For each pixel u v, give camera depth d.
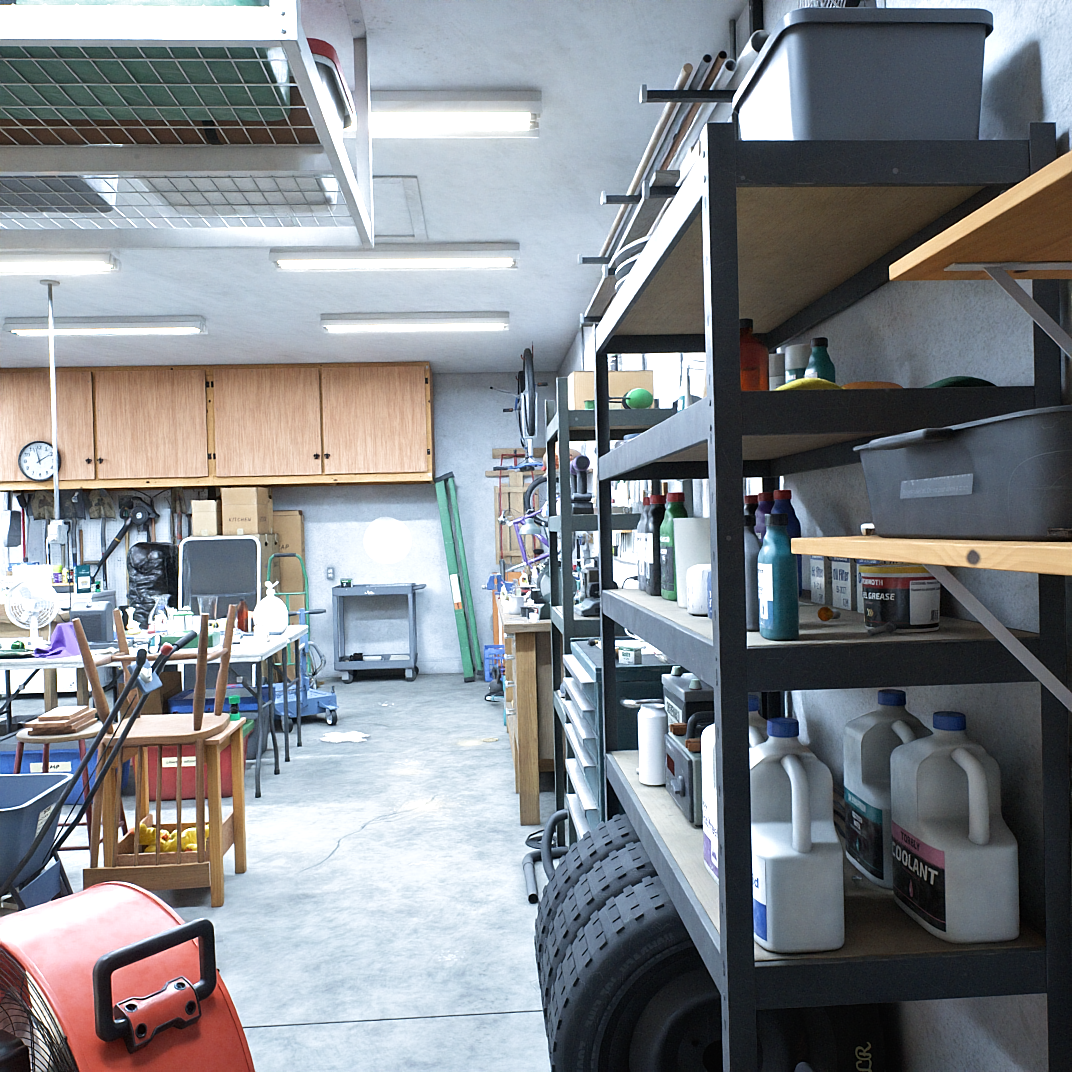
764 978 1.249
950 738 1.356
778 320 2.307
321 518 8.836
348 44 2.846
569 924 2.015
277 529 8.609
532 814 4.300
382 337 7.175
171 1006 1.360
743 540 1.241
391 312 6.360
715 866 1.527
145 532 8.717
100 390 8.049
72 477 8.042
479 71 3.036
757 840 1.310
